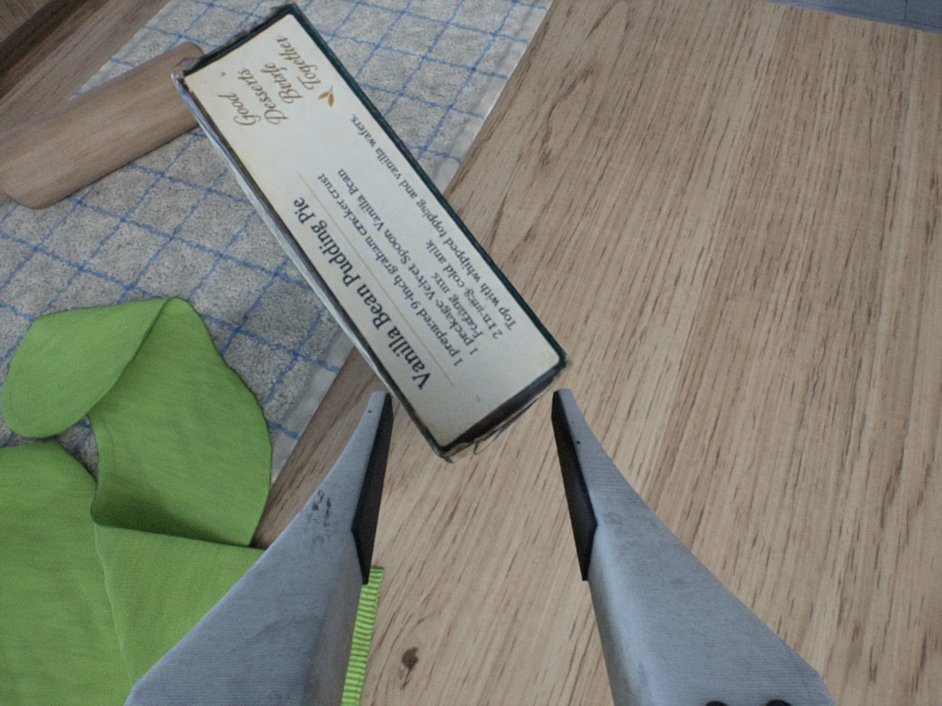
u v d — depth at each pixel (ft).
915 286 0.866
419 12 1.242
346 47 1.204
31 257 1.000
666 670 0.227
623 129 1.057
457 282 0.350
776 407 0.795
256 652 0.235
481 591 0.713
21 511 0.777
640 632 0.244
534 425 0.808
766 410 0.794
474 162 1.045
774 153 1.005
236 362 0.874
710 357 0.836
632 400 0.814
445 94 1.116
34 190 0.974
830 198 0.952
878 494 0.733
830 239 0.915
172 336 0.894
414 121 1.087
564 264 0.929
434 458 0.796
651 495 0.752
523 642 0.684
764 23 1.165
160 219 1.019
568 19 1.215
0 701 0.665
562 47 1.174
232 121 0.379
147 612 0.677
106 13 1.347
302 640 0.241
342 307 0.346
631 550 0.285
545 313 0.889
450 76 1.139
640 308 0.882
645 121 1.062
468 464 0.789
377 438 0.382
